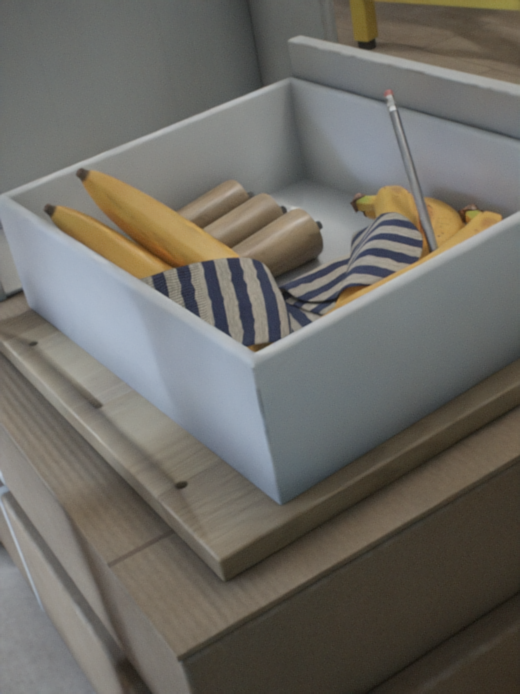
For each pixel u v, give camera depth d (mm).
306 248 838
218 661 579
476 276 653
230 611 584
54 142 1063
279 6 1068
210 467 665
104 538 653
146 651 641
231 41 1125
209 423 660
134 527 657
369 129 888
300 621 603
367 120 885
